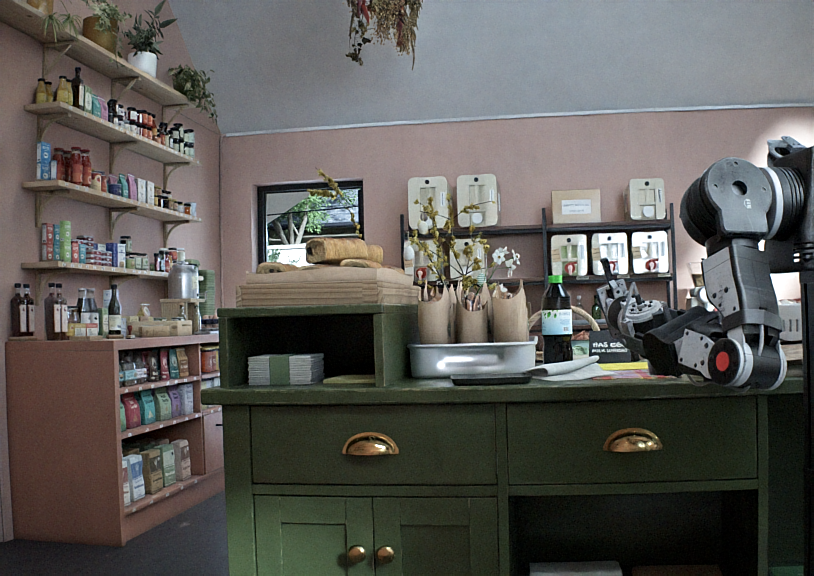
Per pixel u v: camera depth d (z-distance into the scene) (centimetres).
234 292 674.5
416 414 153.3
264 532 156.2
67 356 384.7
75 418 382.8
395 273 181.3
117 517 377.7
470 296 176.8
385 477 153.5
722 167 107.8
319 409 155.8
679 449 146.5
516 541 177.5
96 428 381.1
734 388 104.0
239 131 679.3
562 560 181.2
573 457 149.0
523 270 643.3
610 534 180.0
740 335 100.5
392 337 163.3
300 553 155.9
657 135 633.8
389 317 161.1
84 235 456.8
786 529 174.7
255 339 174.3
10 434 387.5
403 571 153.1
